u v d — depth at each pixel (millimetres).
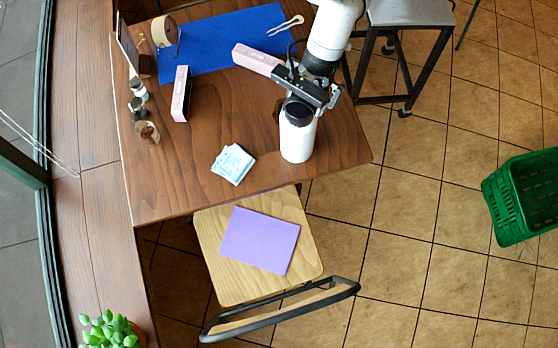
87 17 1505
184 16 1343
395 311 1750
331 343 1712
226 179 1161
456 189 1921
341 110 1224
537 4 2326
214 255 1385
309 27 1320
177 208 1136
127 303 1165
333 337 1720
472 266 1803
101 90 1391
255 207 1435
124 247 1219
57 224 1240
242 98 1238
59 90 1398
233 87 1250
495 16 2268
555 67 2159
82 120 1355
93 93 1388
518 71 2139
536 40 2223
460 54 2165
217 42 1303
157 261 1827
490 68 2140
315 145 1190
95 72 1416
